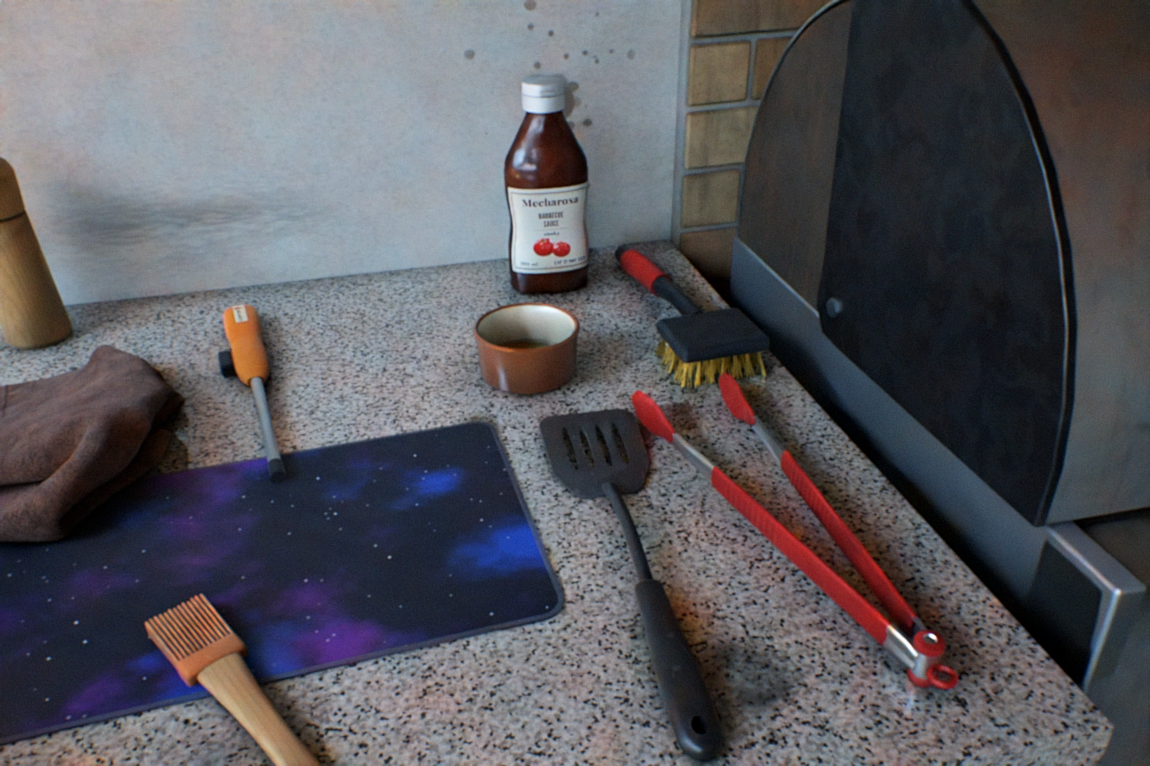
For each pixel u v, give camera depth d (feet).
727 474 2.366
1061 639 2.014
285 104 3.092
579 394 2.699
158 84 2.979
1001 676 1.819
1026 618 2.112
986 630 1.918
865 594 2.006
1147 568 1.918
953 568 2.070
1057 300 1.824
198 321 3.124
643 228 3.609
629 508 2.258
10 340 2.961
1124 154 1.855
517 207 3.092
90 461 2.189
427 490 2.324
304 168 3.204
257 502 2.300
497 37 3.144
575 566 2.090
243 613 1.986
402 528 2.204
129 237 3.184
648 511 2.247
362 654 1.883
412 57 3.112
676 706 1.708
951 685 1.734
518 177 3.037
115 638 1.937
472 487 2.331
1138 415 1.907
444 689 1.811
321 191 3.254
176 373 2.841
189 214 3.191
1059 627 2.014
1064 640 2.005
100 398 2.446
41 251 2.923
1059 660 2.030
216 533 2.206
